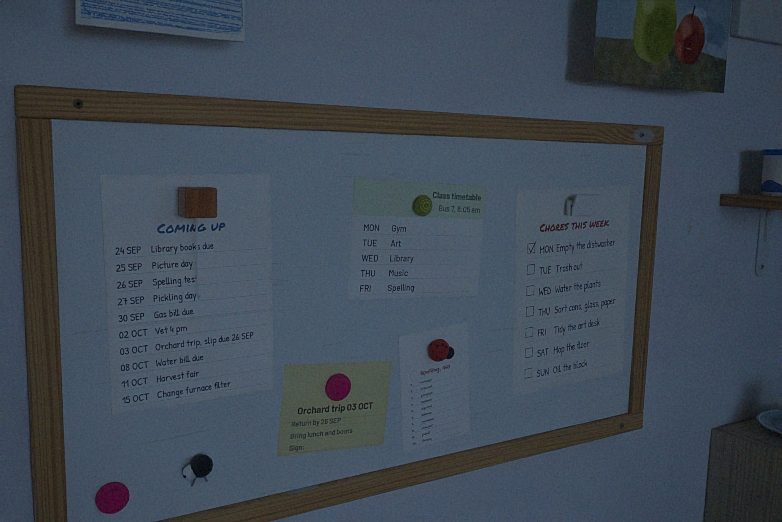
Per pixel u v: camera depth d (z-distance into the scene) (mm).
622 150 1048
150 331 732
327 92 811
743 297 1266
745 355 1292
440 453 946
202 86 740
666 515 1233
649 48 987
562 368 1041
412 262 884
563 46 981
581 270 1035
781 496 1164
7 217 664
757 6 1158
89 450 717
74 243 685
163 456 756
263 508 815
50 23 662
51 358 681
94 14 629
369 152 835
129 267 713
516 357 992
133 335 723
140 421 739
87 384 708
